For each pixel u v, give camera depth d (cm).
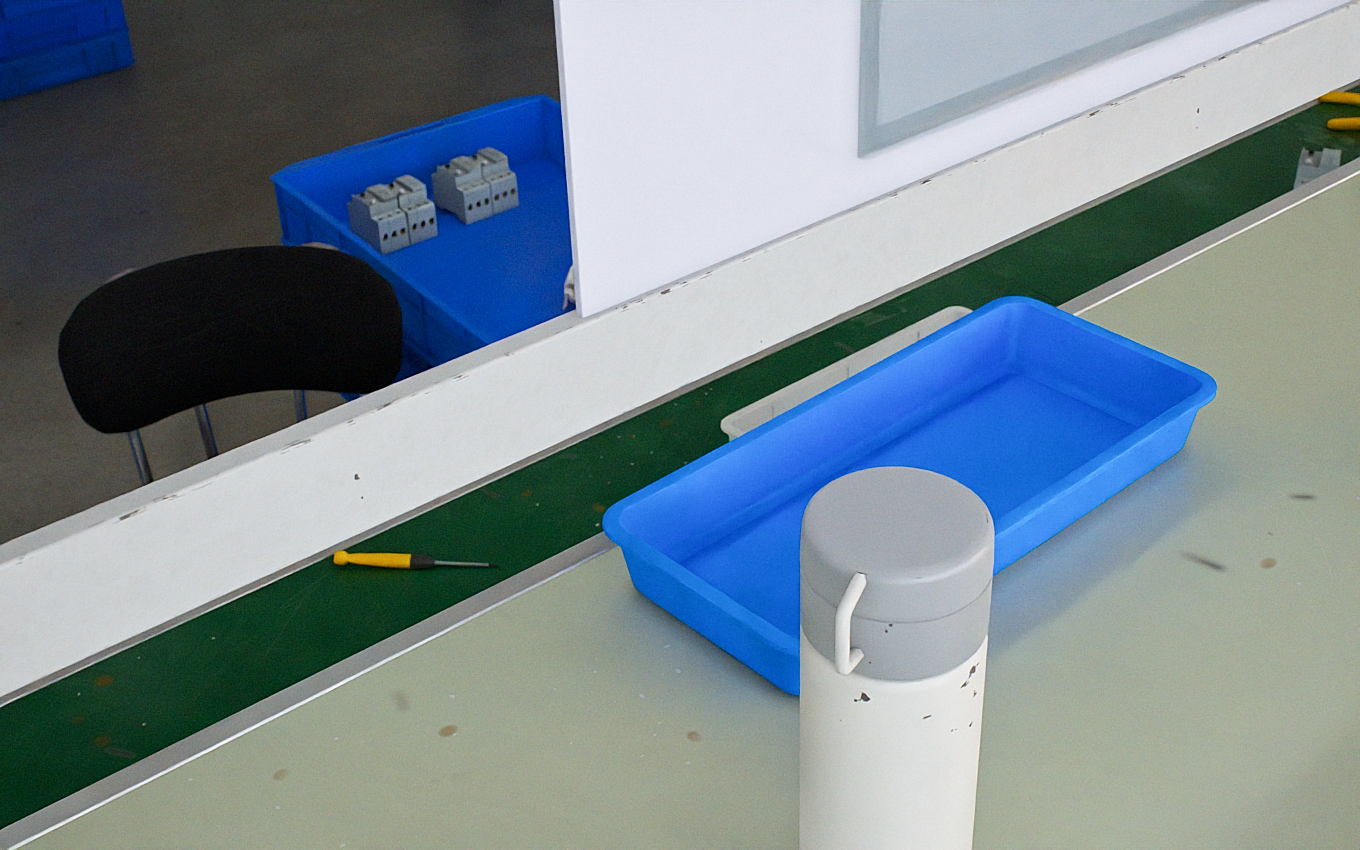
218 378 197.7
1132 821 77.7
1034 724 83.0
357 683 86.9
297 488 58.0
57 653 54.7
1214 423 104.1
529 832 78.2
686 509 93.9
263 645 142.4
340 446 58.5
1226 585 91.3
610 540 95.9
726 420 150.0
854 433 101.5
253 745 83.4
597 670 87.2
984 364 107.9
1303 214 126.4
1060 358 106.9
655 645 88.7
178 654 141.8
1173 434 98.9
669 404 171.1
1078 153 78.2
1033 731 82.6
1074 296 186.6
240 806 80.1
